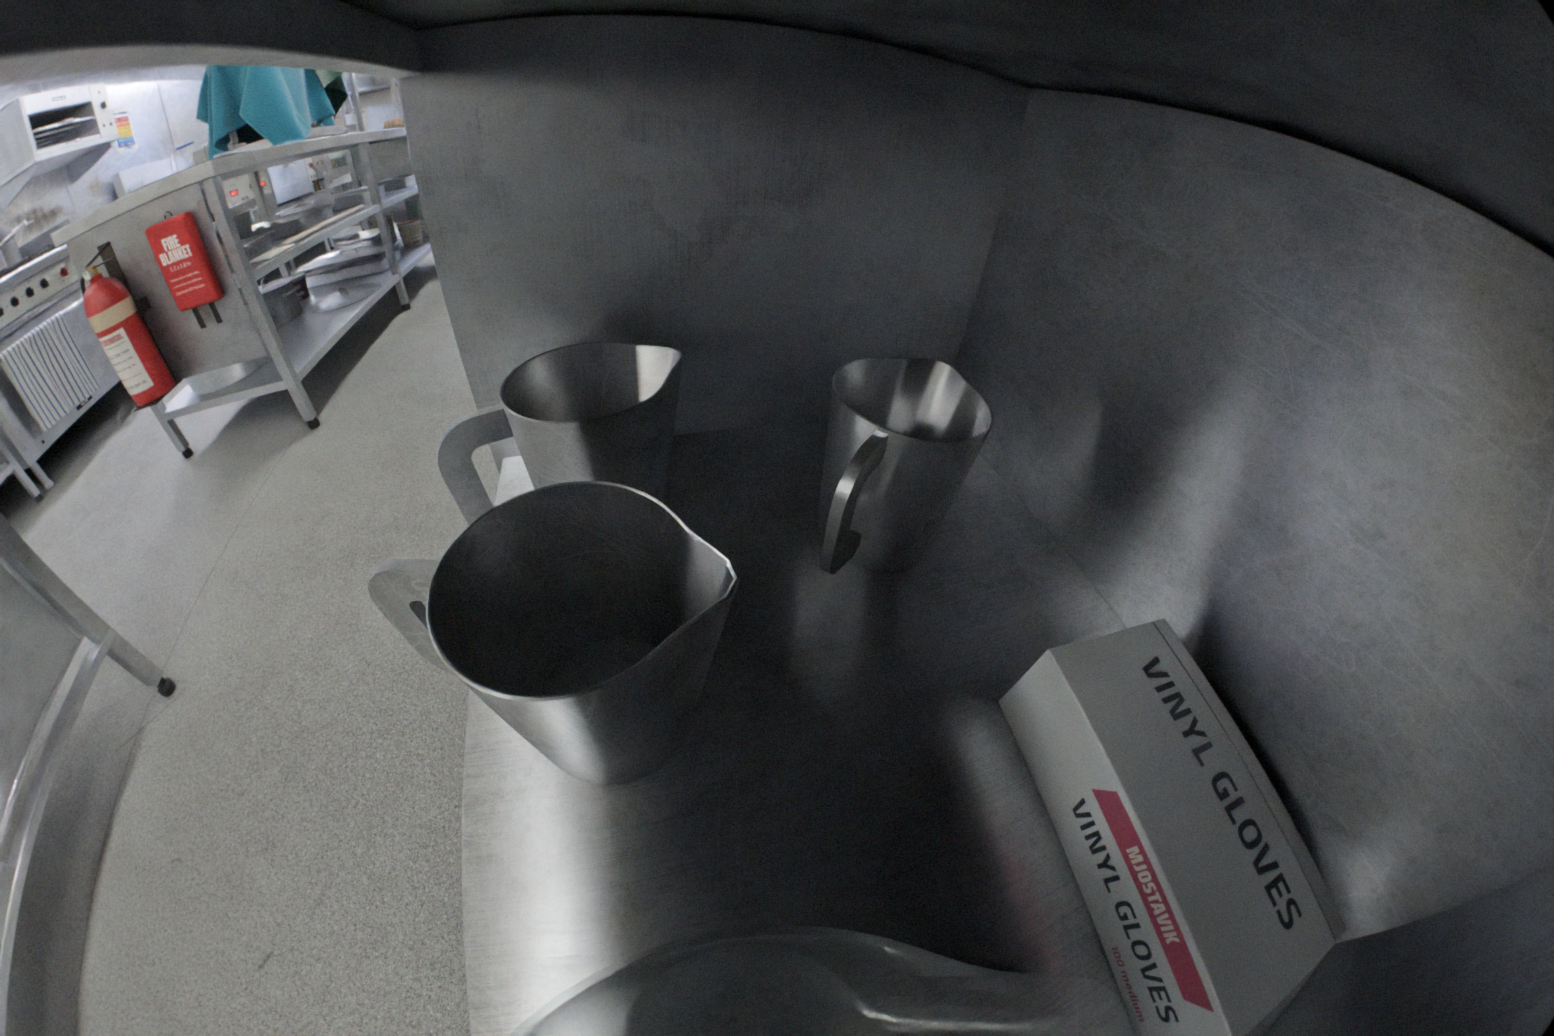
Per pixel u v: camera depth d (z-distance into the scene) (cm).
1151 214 26.5
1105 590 37.1
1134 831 18.1
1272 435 22.1
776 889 21.5
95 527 87.4
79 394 102.9
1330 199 15.2
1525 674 8.3
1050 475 41.9
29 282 71.0
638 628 30.4
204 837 47.4
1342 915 15.6
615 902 20.3
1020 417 44.5
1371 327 15.1
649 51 25.5
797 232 38.1
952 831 23.9
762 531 40.1
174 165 176.1
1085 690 23.3
